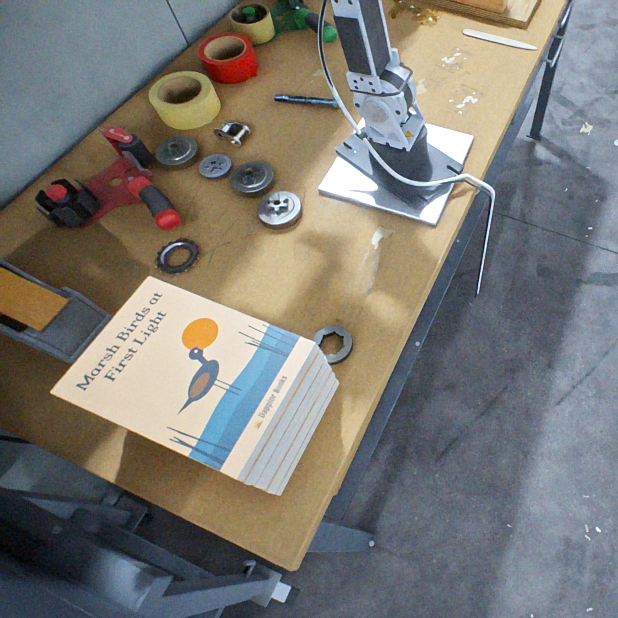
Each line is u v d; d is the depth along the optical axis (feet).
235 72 3.217
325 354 2.250
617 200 6.655
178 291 1.889
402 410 5.026
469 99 3.288
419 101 3.260
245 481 1.597
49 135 2.832
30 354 2.233
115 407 1.647
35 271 2.462
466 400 5.107
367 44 2.163
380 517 4.497
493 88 3.361
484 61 3.517
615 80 8.038
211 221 2.670
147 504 4.479
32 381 2.168
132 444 2.045
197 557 4.275
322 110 3.176
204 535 4.366
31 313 2.002
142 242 2.580
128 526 4.034
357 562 4.302
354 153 2.891
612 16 9.037
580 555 4.397
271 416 1.651
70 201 2.566
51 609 1.665
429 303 4.898
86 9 2.793
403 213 2.708
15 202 2.686
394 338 2.346
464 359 5.348
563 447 4.893
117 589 2.040
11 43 2.501
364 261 2.571
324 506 1.978
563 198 6.636
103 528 3.357
